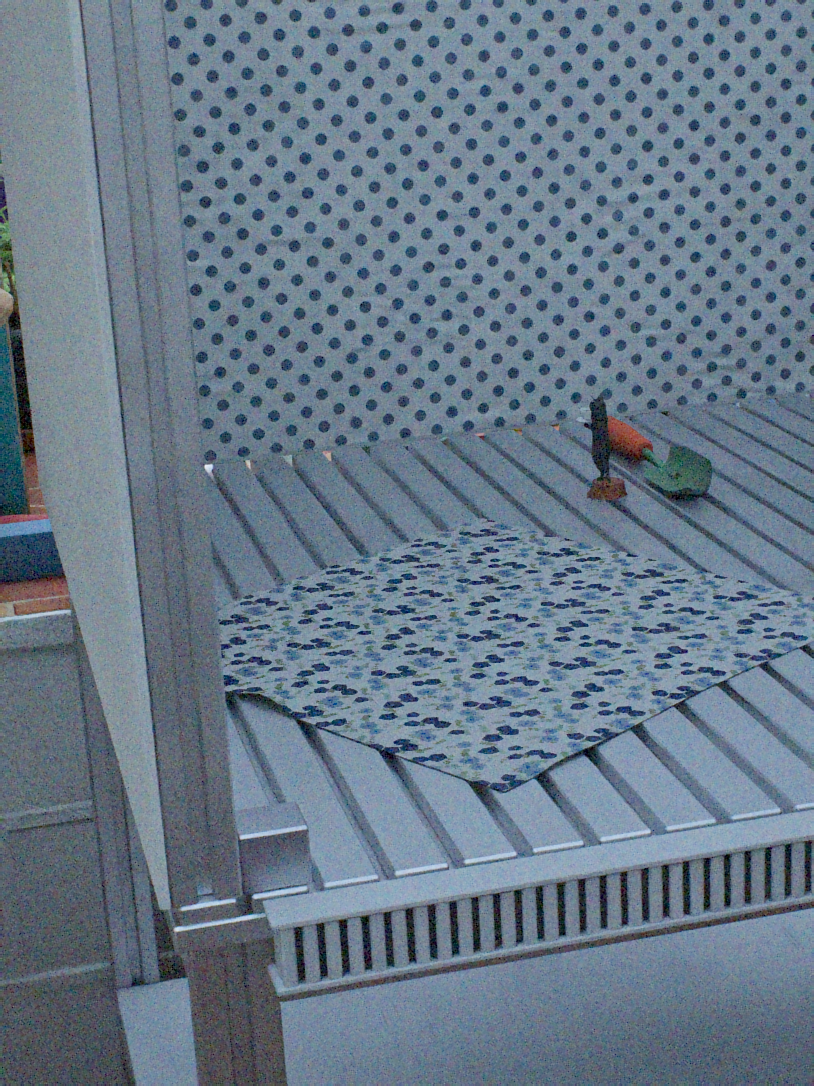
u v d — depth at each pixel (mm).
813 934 2085
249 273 1940
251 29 1875
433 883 1102
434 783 1222
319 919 1072
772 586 1537
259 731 1317
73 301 1148
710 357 2084
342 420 2005
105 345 988
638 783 1205
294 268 1949
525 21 1936
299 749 1284
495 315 2013
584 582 1568
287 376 1978
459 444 2005
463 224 1978
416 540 1699
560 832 1147
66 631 2045
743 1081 1833
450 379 2021
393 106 1928
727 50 1994
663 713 1307
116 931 2040
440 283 1990
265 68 1888
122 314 985
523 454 1954
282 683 1395
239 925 1096
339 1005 2002
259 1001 1123
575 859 1120
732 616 1474
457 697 1352
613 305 2041
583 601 1525
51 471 1667
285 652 1455
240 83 1886
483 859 1122
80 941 2160
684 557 1635
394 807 1192
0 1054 2174
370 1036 1943
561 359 2044
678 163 2015
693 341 2074
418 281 1983
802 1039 1895
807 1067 1849
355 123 1924
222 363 1958
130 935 2057
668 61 1983
